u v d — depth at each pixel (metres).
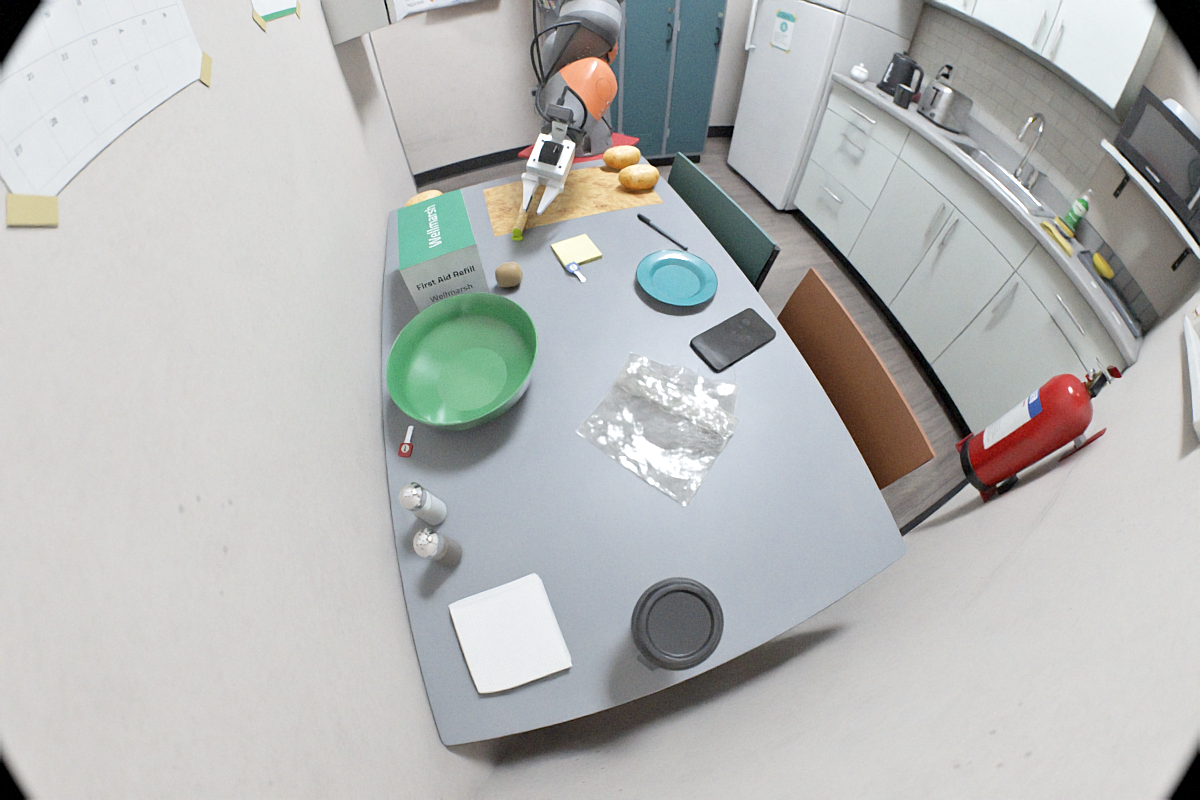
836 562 0.456
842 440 0.543
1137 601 0.082
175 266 0.173
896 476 0.543
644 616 0.328
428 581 0.453
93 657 0.057
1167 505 0.100
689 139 2.109
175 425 0.166
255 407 0.264
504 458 0.535
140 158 0.119
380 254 0.739
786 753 0.262
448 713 0.373
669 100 1.843
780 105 1.597
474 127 2.025
